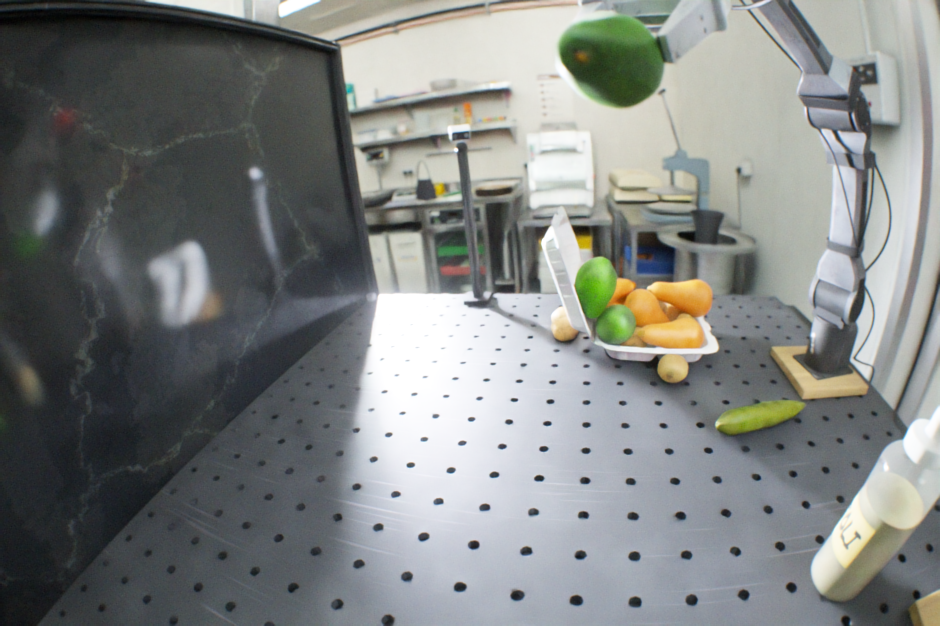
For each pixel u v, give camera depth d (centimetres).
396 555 34.7
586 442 47.0
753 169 164.1
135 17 31.5
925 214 53.8
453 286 353.2
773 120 132.0
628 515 36.1
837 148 34.8
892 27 41.9
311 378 69.2
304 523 38.8
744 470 36.9
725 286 170.3
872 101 57.9
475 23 294.6
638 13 22.9
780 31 27.3
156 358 44.5
